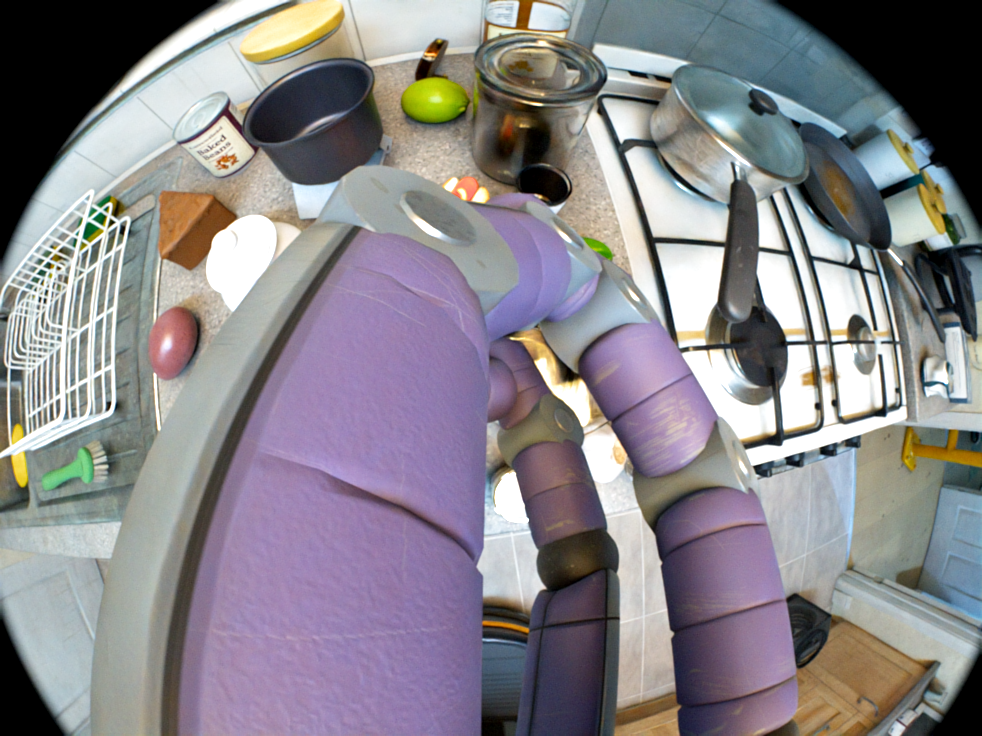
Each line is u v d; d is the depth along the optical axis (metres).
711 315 0.401
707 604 0.055
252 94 0.291
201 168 0.311
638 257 0.393
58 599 0.805
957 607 1.122
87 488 0.333
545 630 0.088
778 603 0.051
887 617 1.017
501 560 1.307
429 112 0.296
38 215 0.190
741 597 0.052
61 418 0.215
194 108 0.207
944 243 0.307
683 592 0.060
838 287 0.414
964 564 1.100
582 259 0.064
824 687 0.963
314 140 0.201
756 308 0.382
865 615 1.182
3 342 0.273
